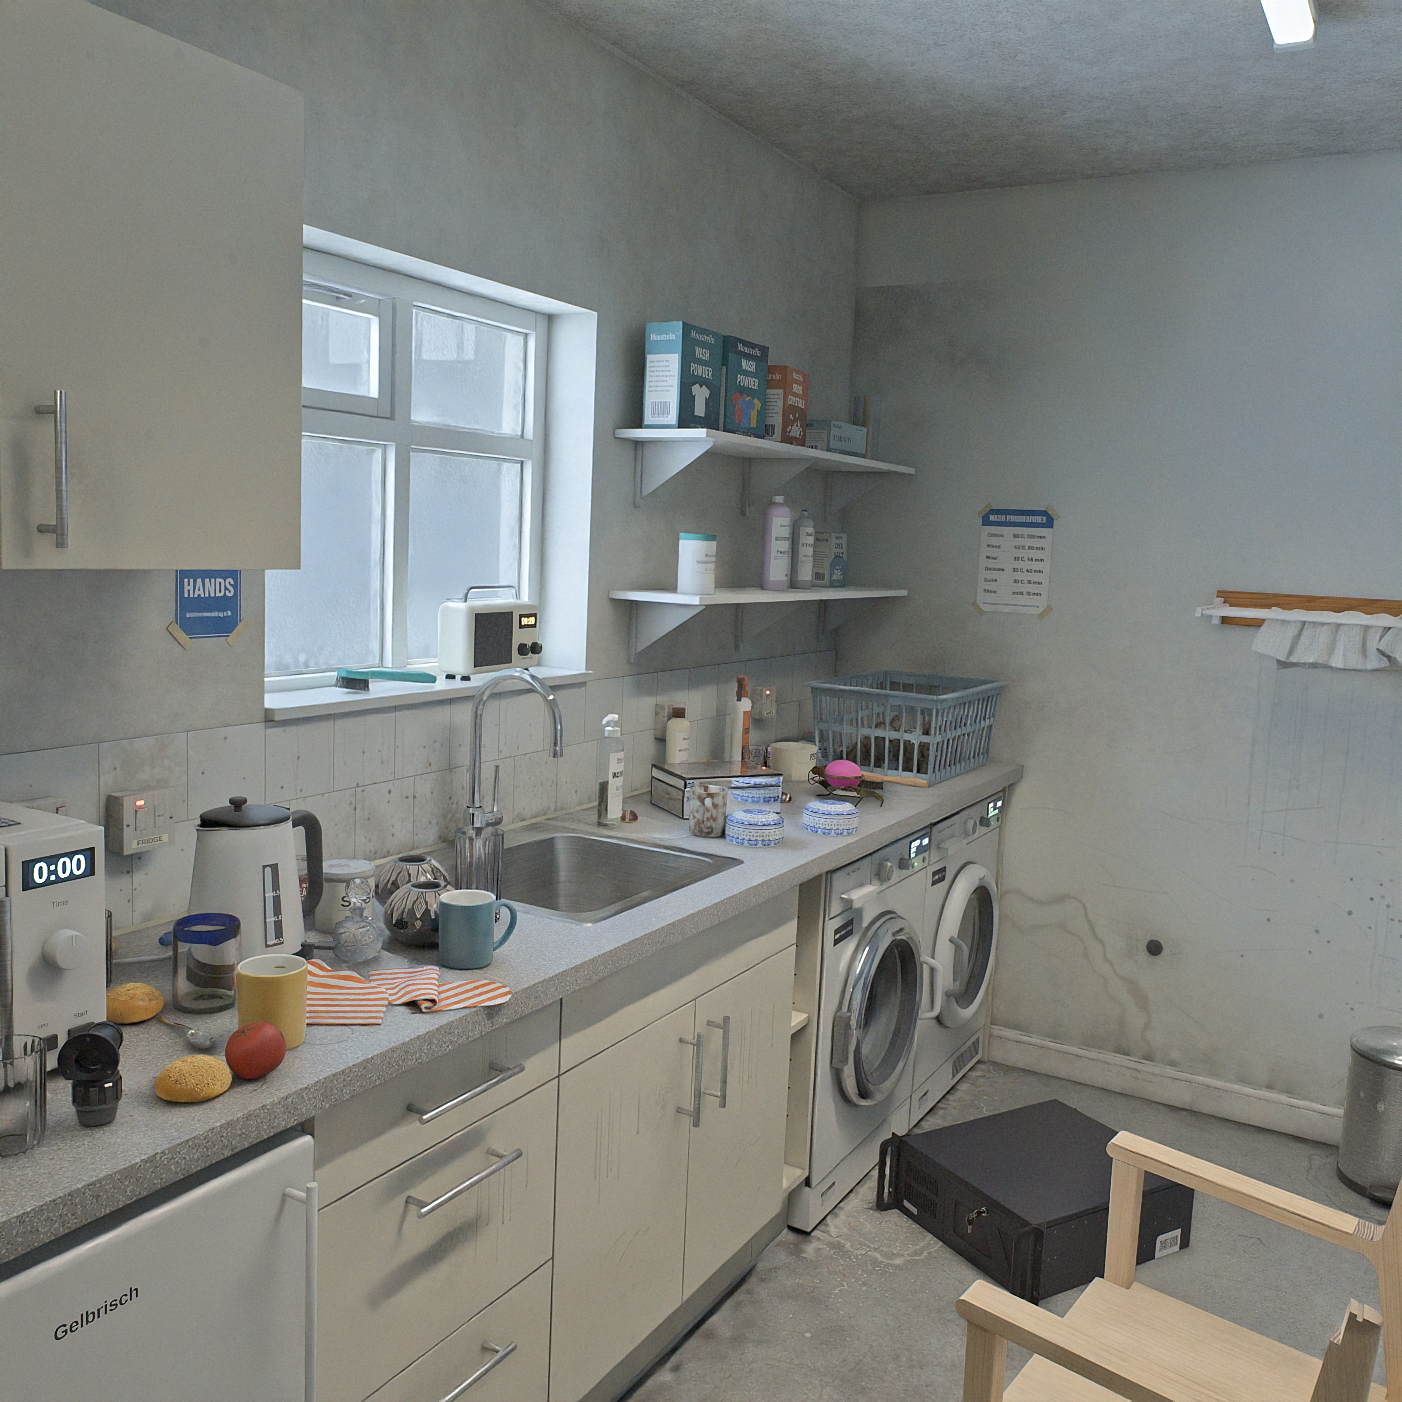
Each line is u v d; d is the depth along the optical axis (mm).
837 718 3613
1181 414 3480
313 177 2089
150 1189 1258
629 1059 2092
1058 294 3617
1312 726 3381
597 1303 2082
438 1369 1742
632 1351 2328
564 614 2901
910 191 3746
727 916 2252
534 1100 1873
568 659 2906
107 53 1432
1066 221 3589
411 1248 1668
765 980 2503
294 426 1711
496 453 2749
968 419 3775
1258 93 2837
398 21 2214
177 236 1531
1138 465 3547
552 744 2364
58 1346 1190
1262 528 3403
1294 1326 2611
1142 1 2394
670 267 3023
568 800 2867
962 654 3843
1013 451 3717
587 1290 2051
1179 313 3462
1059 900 3757
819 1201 2887
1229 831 3506
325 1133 1513
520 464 2862
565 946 1940
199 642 1988
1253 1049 3522
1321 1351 2532
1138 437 3541
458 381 2668
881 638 3969
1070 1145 2980
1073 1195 2748
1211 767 3516
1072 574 3661
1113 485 3584
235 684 2056
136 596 1885
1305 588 3363
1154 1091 3657
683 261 3068
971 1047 3777
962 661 3845
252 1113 1361
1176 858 3582
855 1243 2846
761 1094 2539
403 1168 1639
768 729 3686
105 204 1448
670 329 2830
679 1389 2333
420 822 2453
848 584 4009
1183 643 3526
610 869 2614
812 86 2919
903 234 3828
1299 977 3448
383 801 2361
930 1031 3436
